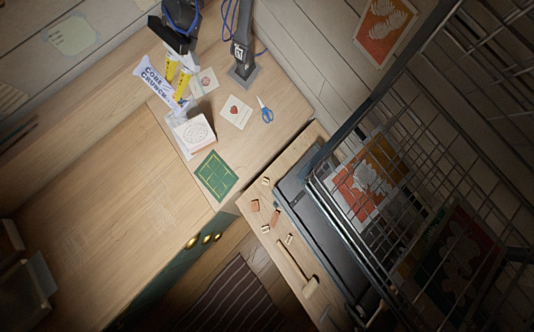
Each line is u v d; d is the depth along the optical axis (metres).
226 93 1.046
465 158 0.527
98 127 0.933
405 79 0.542
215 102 1.034
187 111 1.019
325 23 0.664
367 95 0.687
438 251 0.450
